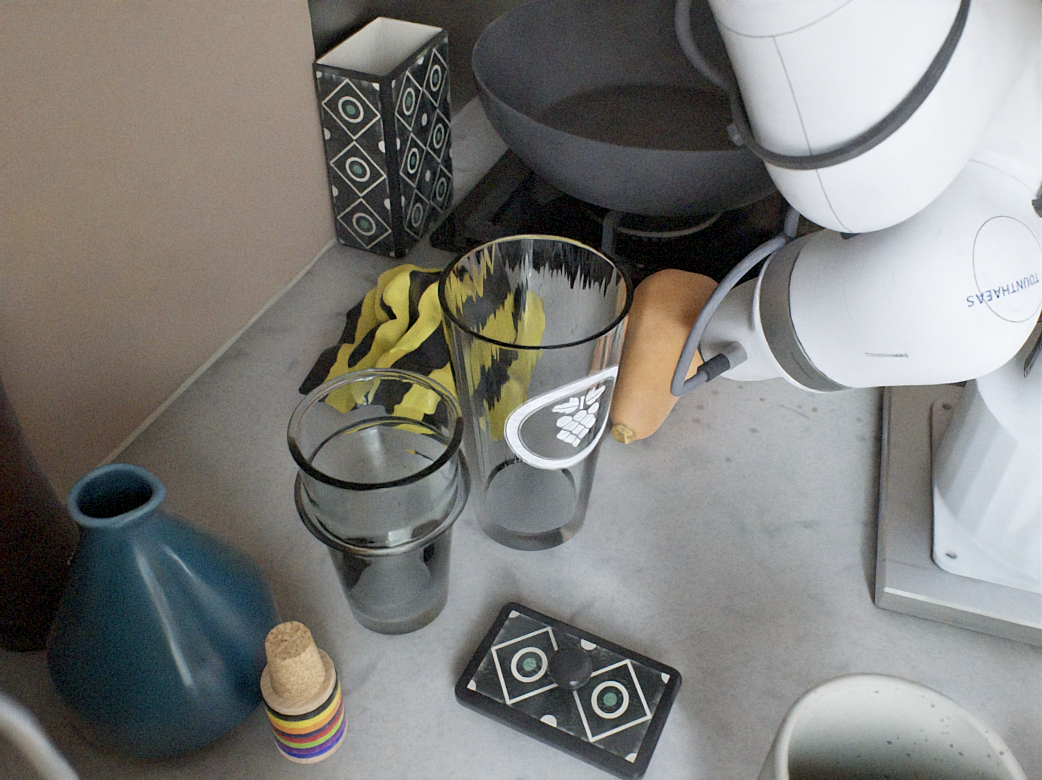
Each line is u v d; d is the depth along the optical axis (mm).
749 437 578
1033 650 471
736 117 360
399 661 462
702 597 491
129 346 548
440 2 792
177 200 553
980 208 386
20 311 470
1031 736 438
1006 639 475
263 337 643
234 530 521
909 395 583
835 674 460
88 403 530
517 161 788
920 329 386
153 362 572
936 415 563
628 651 452
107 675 389
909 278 381
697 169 599
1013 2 341
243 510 531
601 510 534
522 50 770
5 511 412
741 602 490
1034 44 359
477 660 448
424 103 674
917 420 567
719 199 633
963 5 313
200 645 397
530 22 770
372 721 439
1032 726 441
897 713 350
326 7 644
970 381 489
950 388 588
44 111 451
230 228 606
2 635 453
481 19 874
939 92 321
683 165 596
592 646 454
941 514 506
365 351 579
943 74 318
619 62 809
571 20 792
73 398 518
